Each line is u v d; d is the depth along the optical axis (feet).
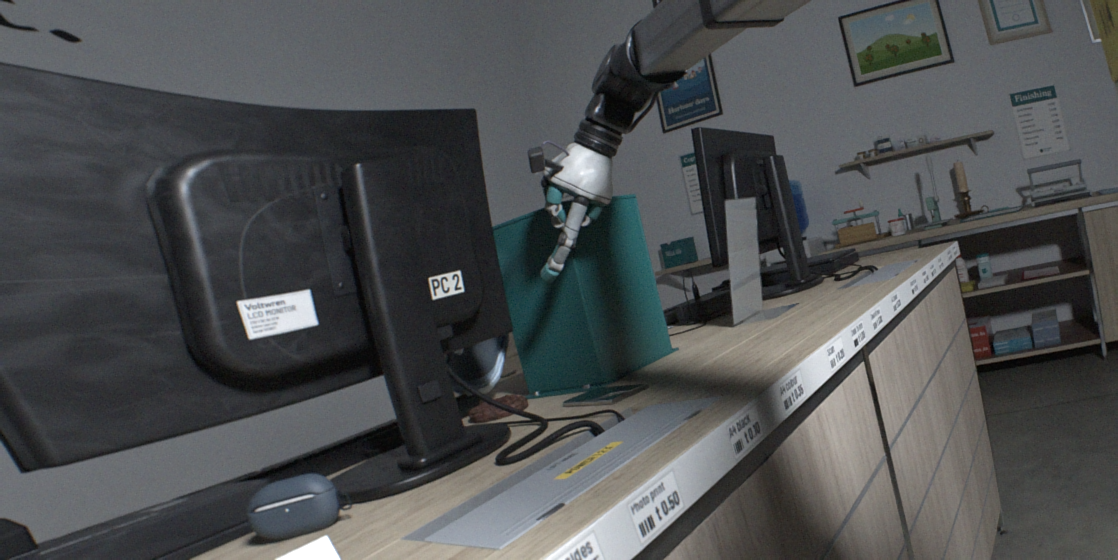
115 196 1.448
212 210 1.494
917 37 14.405
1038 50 13.840
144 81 8.555
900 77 14.680
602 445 1.920
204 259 1.470
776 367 2.547
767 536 2.133
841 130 15.202
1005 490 8.122
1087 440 8.961
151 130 1.509
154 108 1.521
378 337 1.801
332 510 1.458
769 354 2.853
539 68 16.954
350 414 10.404
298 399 1.702
